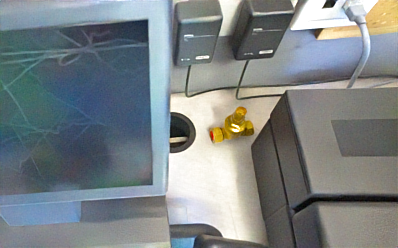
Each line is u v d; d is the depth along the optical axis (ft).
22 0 0.547
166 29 0.580
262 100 1.627
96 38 0.583
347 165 0.968
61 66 0.622
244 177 1.449
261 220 1.358
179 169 1.489
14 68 0.623
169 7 0.555
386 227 0.882
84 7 0.548
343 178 0.951
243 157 1.494
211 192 1.428
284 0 1.070
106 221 1.157
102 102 0.685
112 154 0.800
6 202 0.940
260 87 1.666
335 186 0.942
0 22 0.563
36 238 1.148
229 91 1.666
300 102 1.081
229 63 1.627
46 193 0.914
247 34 1.128
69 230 1.152
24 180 0.865
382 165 0.961
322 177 0.957
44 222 1.146
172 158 1.517
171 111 1.637
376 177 0.945
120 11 0.553
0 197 0.923
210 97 1.658
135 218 1.154
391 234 0.874
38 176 0.854
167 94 0.684
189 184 1.452
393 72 1.755
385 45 1.562
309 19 1.218
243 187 1.429
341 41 1.519
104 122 0.725
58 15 0.556
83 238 1.136
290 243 1.080
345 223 0.894
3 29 0.572
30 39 0.582
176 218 1.377
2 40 0.582
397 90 1.076
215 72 1.685
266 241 1.318
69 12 0.553
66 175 0.854
